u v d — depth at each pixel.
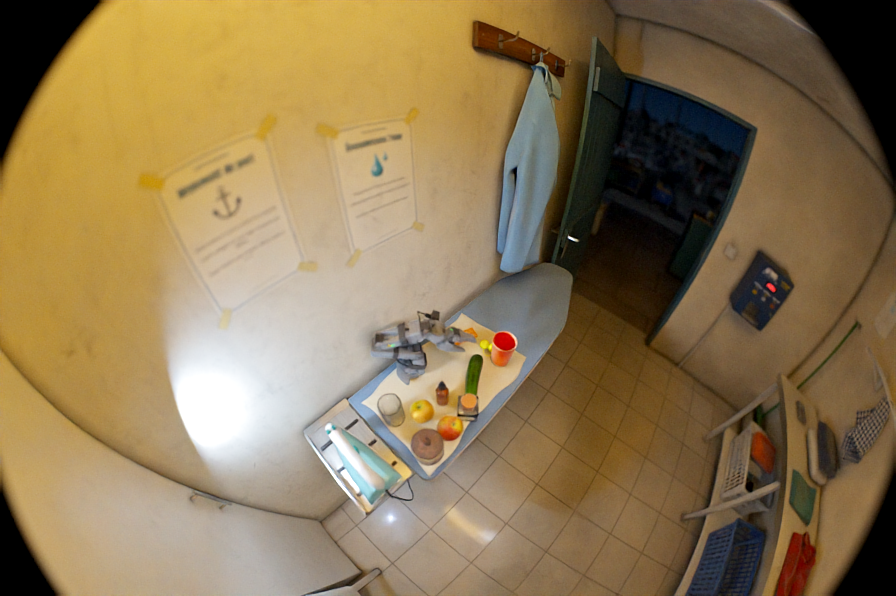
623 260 2.972
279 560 0.535
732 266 1.120
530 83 0.587
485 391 0.808
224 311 0.389
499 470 1.422
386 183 0.528
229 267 0.362
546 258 1.664
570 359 1.957
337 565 0.829
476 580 0.981
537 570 0.991
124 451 0.247
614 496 1.226
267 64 0.213
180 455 0.388
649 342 1.985
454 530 1.187
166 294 0.281
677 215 4.672
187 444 0.400
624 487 1.253
